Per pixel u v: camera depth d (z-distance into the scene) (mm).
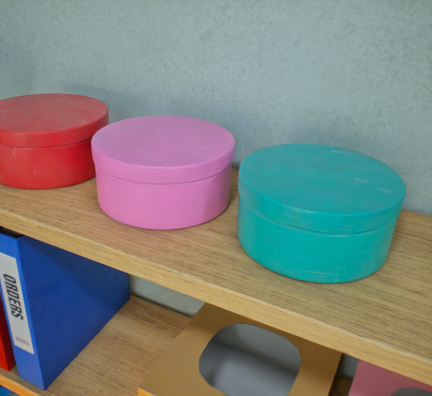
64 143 545
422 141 527
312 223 394
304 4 526
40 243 585
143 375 693
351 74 533
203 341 621
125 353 729
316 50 540
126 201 484
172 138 525
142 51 647
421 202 555
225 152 495
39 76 753
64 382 676
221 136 537
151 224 489
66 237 484
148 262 444
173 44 620
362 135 555
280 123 596
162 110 671
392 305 401
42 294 611
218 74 608
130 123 564
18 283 579
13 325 627
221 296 418
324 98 558
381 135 545
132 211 486
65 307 664
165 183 465
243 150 637
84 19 669
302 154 498
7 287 595
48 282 617
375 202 408
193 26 597
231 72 599
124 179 472
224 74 604
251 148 630
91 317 735
